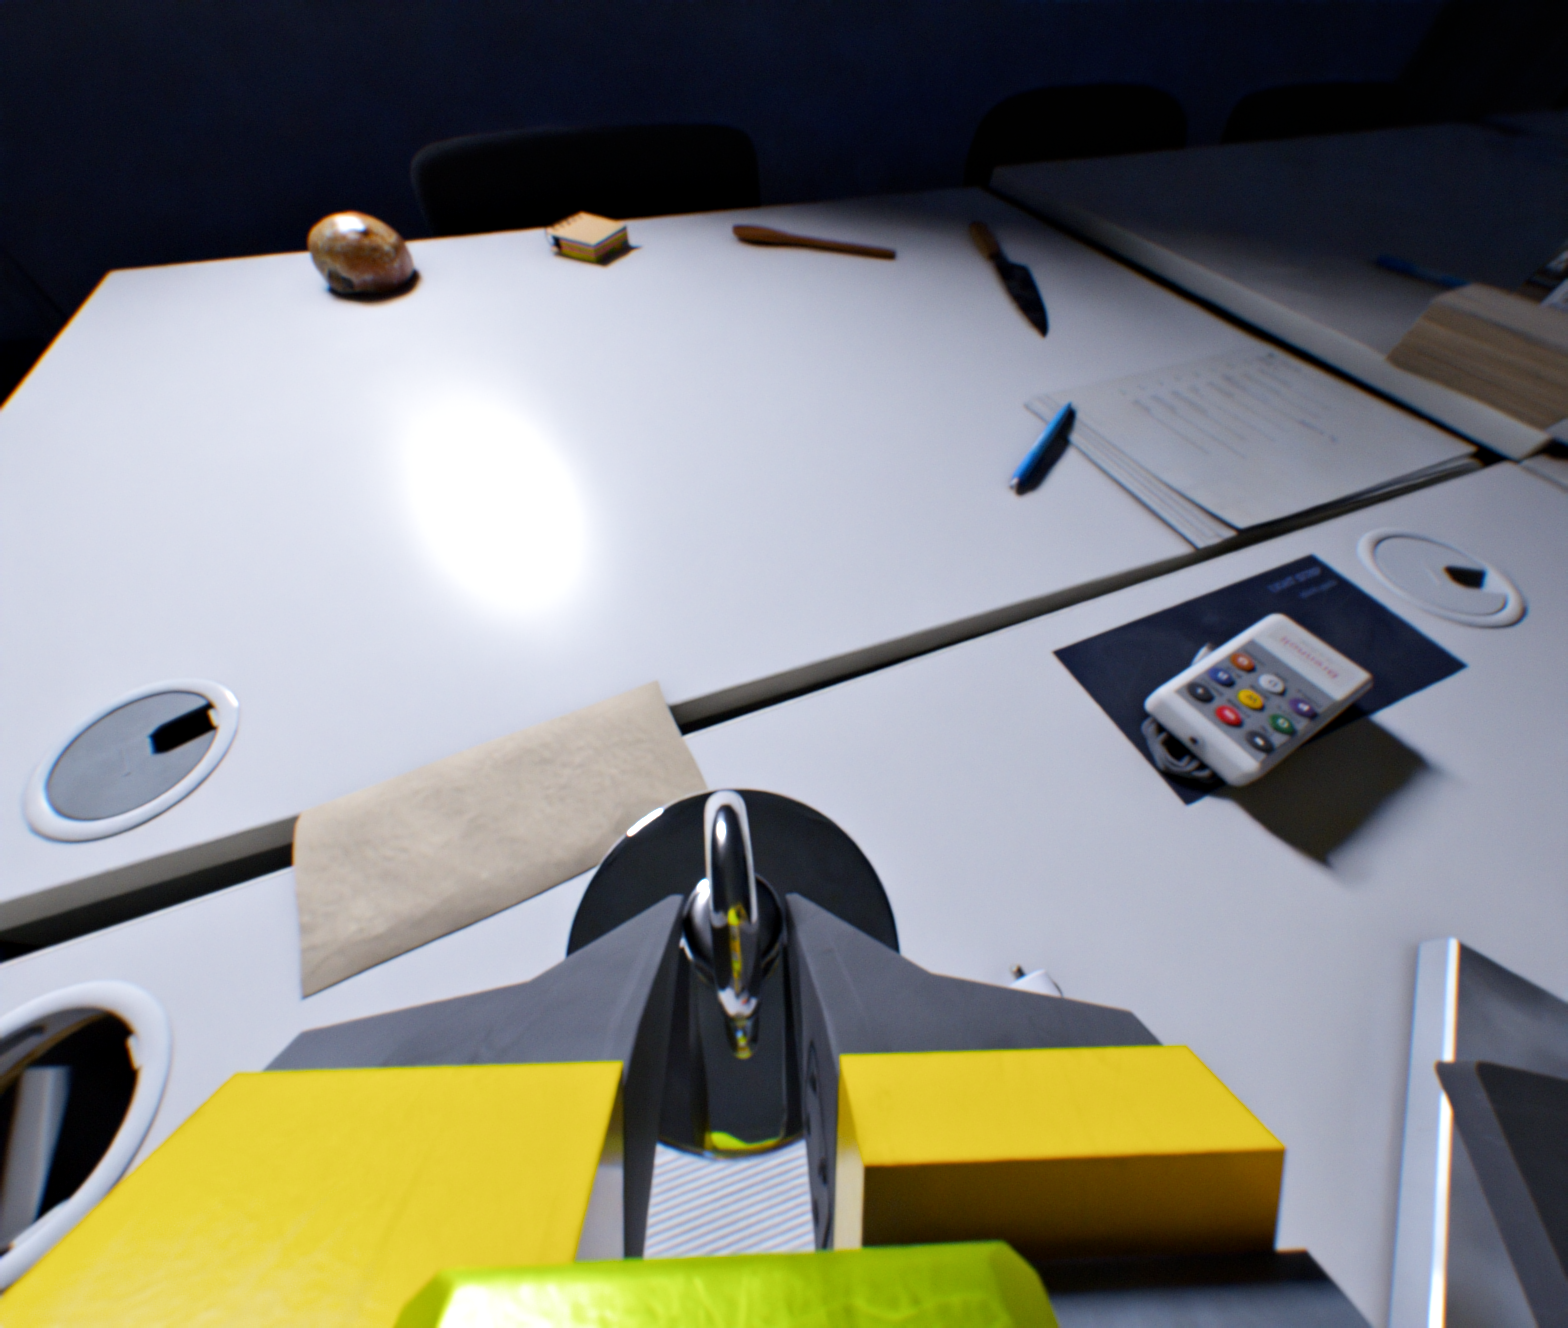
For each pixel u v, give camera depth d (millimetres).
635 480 450
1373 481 457
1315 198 841
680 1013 115
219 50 1258
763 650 352
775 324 617
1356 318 596
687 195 840
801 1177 200
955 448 485
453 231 759
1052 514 436
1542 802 294
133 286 642
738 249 744
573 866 263
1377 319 596
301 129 1387
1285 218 784
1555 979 245
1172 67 1928
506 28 1371
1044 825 281
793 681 354
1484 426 500
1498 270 685
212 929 246
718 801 106
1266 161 958
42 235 1380
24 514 413
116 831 277
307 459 458
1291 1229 197
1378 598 378
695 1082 107
